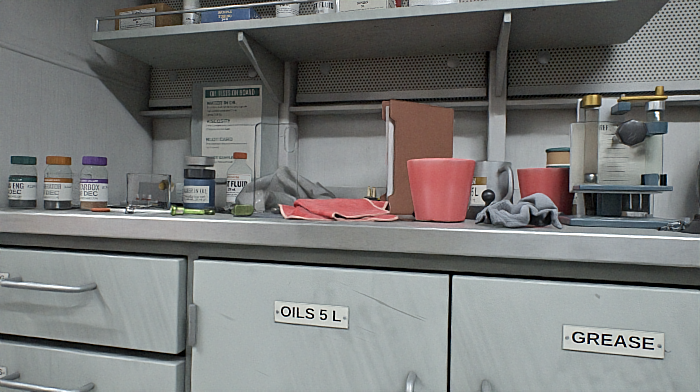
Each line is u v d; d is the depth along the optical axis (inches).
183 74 53.06
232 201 43.73
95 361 28.98
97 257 29.01
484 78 44.81
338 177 49.59
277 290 25.99
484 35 39.05
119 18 41.96
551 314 22.44
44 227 29.47
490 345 23.13
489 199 33.07
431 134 38.75
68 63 43.35
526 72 43.86
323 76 48.87
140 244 29.07
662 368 21.25
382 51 43.97
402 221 28.08
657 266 21.95
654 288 21.46
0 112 37.14
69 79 43.52
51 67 41.62
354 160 49.17
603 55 42.23
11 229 30.13
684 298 21.05
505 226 23.61
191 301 28.13
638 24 35.92
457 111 46.57
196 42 42.42
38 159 40.52
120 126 50.06
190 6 43.18
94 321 29.03
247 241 25.95
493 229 22.81
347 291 24.98
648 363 21.39
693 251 20.57
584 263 22.74
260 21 38.30
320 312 25.27
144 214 30.14
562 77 43.08
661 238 20.89
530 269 23.36
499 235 22.62
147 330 28.06
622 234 21.36
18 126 38.66
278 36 40.35
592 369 21.97
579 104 29.78
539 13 34.17
